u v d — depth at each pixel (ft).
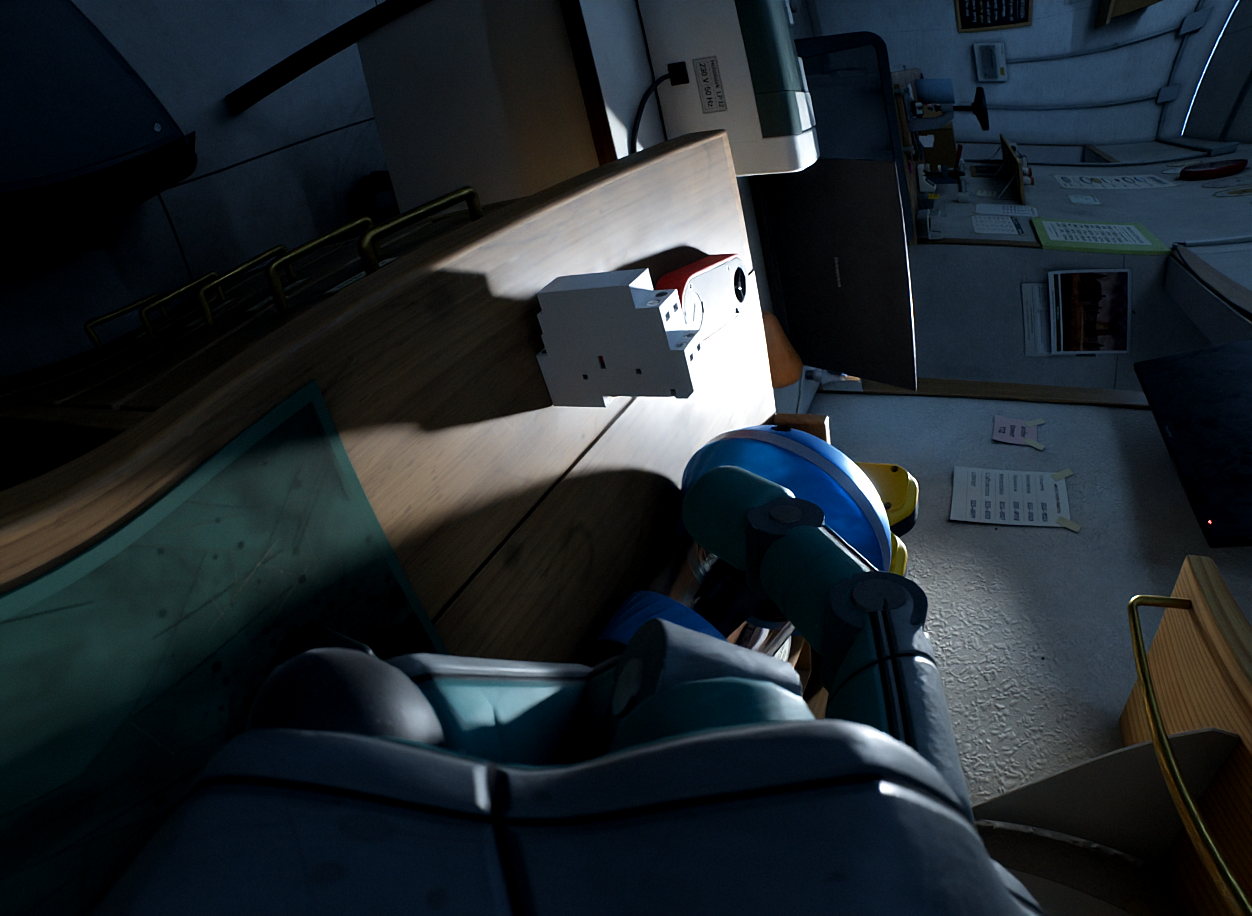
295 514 0.628
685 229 1.427
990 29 12.578
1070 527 2.864
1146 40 11.529
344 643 0.579
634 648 0.234
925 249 7.231
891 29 13.721
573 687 0.260
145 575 0.466
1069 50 12.116
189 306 2.373
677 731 0.171
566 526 1.090
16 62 1.735
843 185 2.909
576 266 1.076
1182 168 9.234
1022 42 12.454
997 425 3.787
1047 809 1.626
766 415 1.960
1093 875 1.560
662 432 1.376
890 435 3.986
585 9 1.898
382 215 4.122
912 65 14.047
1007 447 3.588
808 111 2.494
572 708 0.244
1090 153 12.346
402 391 0.769
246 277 2.485
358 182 3.888
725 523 0.470
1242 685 1.204
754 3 2.002
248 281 2.291
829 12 14.143
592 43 1.957
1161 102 11.811
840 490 1.144
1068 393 3.853
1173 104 11.847
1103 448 3.316
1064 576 2.624
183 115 2.715
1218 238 5.760
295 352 0.626
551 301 0.924
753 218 3.348
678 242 1.400
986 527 3.074
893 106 3.786
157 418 0.532
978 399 4.109
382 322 0.732
